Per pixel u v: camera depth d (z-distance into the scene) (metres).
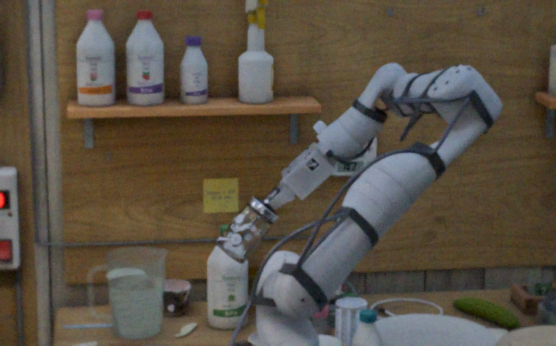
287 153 2.807
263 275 2.010
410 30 2.785
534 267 2.982
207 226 2.817
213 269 2.654
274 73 2.761
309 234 2.858
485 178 2.892
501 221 2.923
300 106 2.673
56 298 2.820
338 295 2.720
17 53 2.241
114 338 2.625
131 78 2.636
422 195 2.878
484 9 2.747
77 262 2.790
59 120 2.714
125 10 2.680
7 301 2.342
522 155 2.893
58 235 2.788
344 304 2.438
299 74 2.770
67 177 2.743
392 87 2.380
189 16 2.704
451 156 2.071
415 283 2.945
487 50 2.823
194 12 2.703
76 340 2.612
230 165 2.793
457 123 2.097
